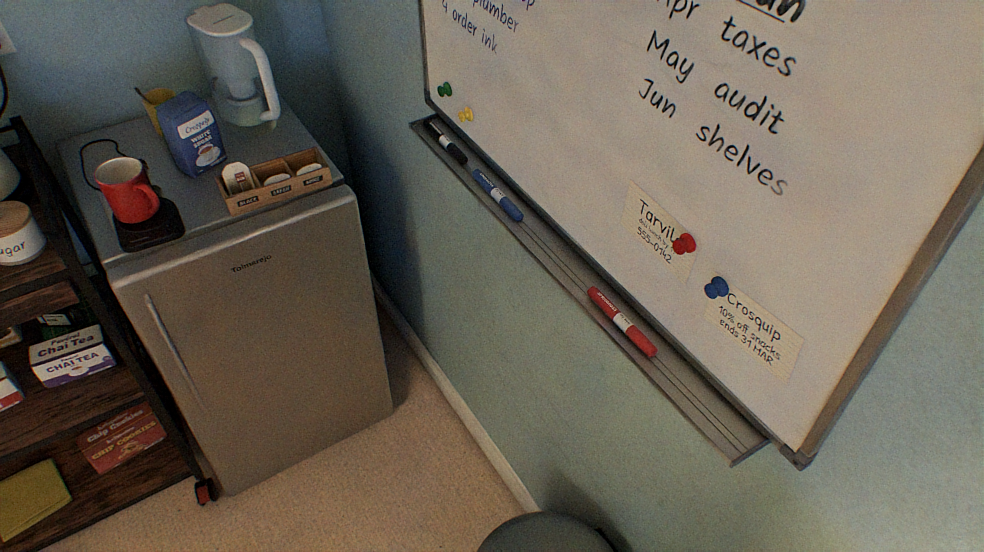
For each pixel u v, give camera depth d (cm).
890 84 56.8
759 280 77.8
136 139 156.3
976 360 61.5
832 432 79.6
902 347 67.3
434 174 151.9
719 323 86.4
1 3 138.8
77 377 158.4
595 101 90.4
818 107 63.0
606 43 84.2
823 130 63.5
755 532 100.6
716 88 72.1
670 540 124.3
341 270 155.6
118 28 151.9
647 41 78.1
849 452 78.6
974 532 68.9
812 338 74.5
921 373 66.6
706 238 82.5
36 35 144.9
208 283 138.6
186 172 147.0
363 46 158.2
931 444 68.9
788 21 62.3
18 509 172.2
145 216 134.6
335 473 194.8
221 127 159.5
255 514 187.0
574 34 88.8
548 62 96.0
